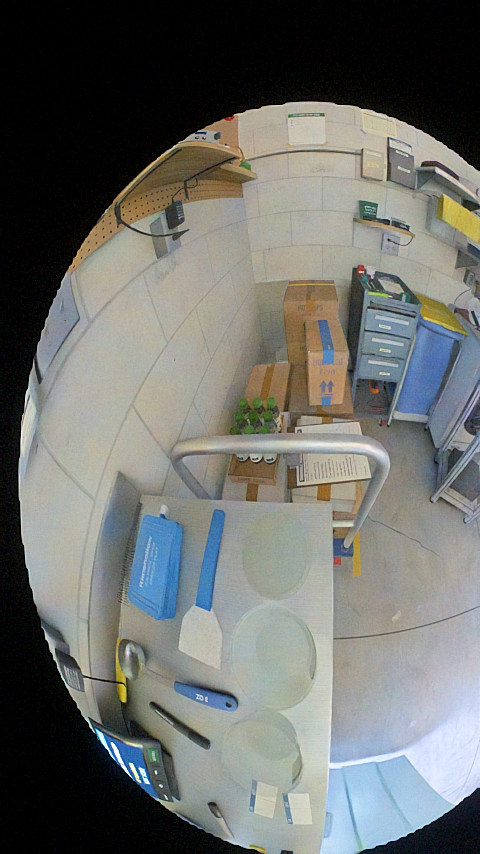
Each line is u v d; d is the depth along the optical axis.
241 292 0.908
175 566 0.289
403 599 1.051
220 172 0.269
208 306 0.611
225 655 0.246
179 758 0.140
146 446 0.394
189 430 0.598
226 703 0.207
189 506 0.350
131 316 0.266
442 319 0.864
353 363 1.197
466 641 0.870
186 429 0.580
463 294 0.936
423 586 1.069
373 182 0.543
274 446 0.351
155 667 0.218
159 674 0.214
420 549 1.168
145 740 0.115
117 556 0.269
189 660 0.236
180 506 0.350
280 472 0.785
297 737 0.179
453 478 1.030
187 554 0.312
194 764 0.143
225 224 0.559
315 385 0.874
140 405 0.358
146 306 0.306
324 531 0.328
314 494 0.694
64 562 0.128
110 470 0.274
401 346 0.977
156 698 0.191
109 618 0.212
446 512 1.258
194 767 0.139
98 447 0.236
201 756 0.156
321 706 0.216
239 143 0.295
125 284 0.212
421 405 1.372
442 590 1.042
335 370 0.818
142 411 0.368
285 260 0.993
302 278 1.093
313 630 0.266
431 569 1.107
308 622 0.271
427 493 1.327
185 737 0.168
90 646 0.136
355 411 1.450
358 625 1.012
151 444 0.413
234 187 0.475
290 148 0.394
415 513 1.271
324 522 0.334
